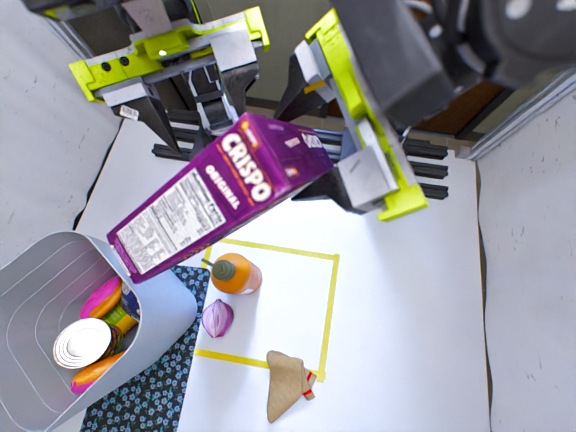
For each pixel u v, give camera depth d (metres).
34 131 0.553
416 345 0.590
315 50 0.222
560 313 0.444
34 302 0.460
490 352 0.578
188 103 1.284
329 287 0.630
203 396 0.562
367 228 0.675
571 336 0.420
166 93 1.143
